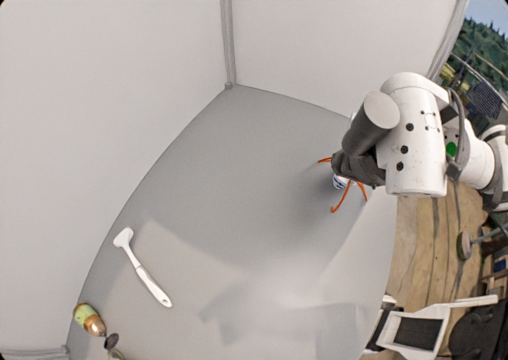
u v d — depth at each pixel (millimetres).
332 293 329
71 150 229
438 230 1020
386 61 377
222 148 540
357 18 313
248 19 458
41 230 171
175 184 474
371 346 251
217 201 450
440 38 188
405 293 802
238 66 658
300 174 493
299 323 297
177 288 334
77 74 175
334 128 598
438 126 90
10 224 87
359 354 231
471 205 1106
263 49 550
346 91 550
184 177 486
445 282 749
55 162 195
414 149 101
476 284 577
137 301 304
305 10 365
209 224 418
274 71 617
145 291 321
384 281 328
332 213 433
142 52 293
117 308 282
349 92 547
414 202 1184
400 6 200
